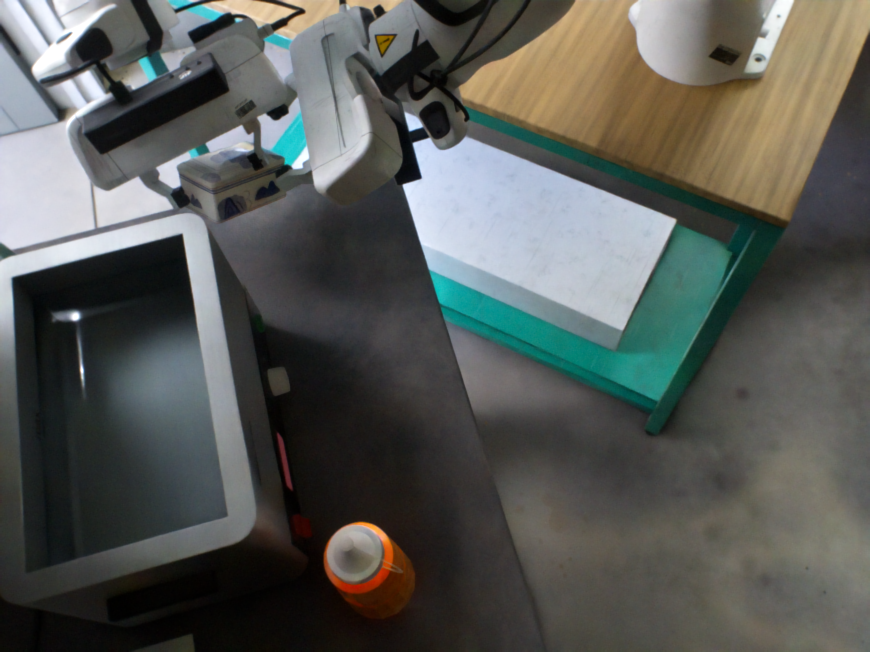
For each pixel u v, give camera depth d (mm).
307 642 716
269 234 900
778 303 1774
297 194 921
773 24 1028
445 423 796
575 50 1038
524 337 1606
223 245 897
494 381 1728
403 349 833
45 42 1904
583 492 1618
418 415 801
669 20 960
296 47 806
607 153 969
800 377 1699
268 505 614
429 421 798
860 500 1585
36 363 662
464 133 763
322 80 769
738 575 1536
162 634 725
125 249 668
